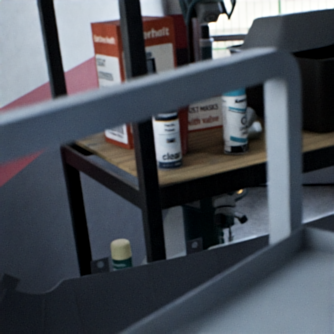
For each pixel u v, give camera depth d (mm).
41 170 2694
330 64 1844
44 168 2725
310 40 2024
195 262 1696
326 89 1881
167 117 1681
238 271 782
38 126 534
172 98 641
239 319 729
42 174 2704
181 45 5137
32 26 2610
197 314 741
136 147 1587
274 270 831
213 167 1736
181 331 714
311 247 874
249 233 4598
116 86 612
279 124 804
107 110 584
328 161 1872
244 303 760
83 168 1963
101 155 1920
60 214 2896
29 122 527
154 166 1606
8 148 518
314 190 5286
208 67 672
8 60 2404
